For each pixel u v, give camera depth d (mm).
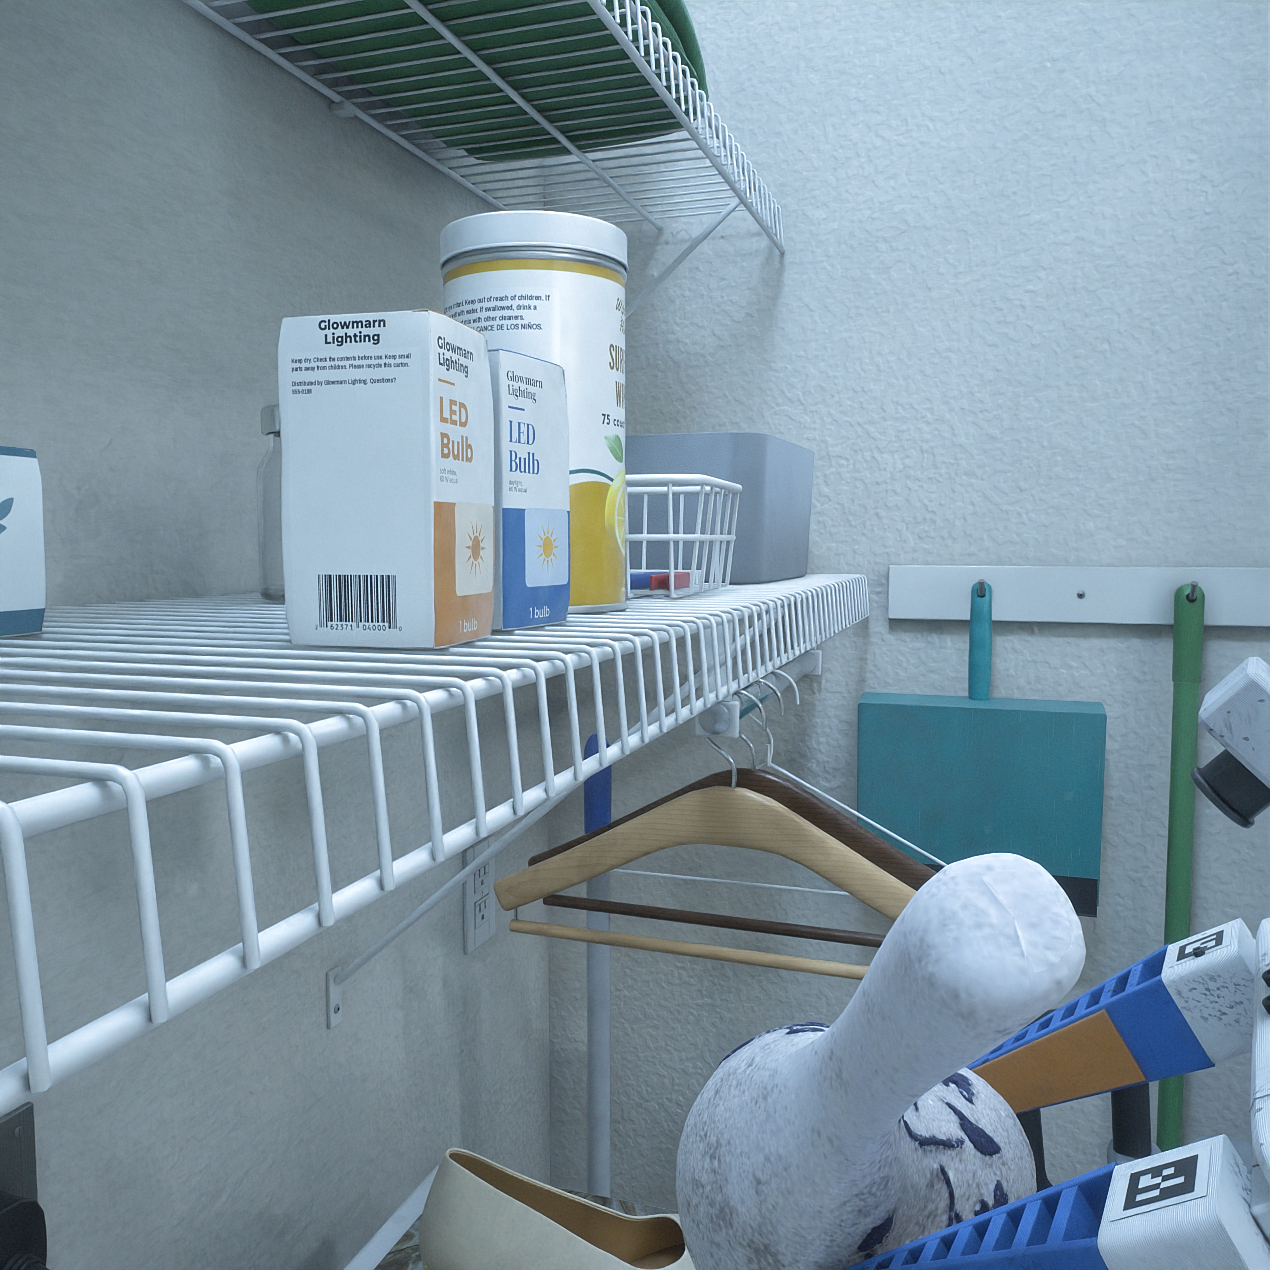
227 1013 819
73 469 671
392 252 1014
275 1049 876
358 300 963
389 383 379
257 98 827
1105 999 323
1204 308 1122
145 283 724
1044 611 1177
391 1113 1049
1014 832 1143
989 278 1185
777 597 766
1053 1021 332
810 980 1306
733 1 1250
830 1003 1300
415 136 1048
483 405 421
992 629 1211
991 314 1187
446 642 392
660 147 1290
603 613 592
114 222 697
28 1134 645
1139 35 1122
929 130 1193
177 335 753
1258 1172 206
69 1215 682
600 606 587
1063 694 1192
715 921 1005
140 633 471
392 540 383
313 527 390
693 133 879
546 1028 1413
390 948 1040
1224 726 235
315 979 926
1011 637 1205
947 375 1206
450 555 393
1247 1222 193
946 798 1159
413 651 400
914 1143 262
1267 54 1088
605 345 581
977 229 1185
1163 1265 189
